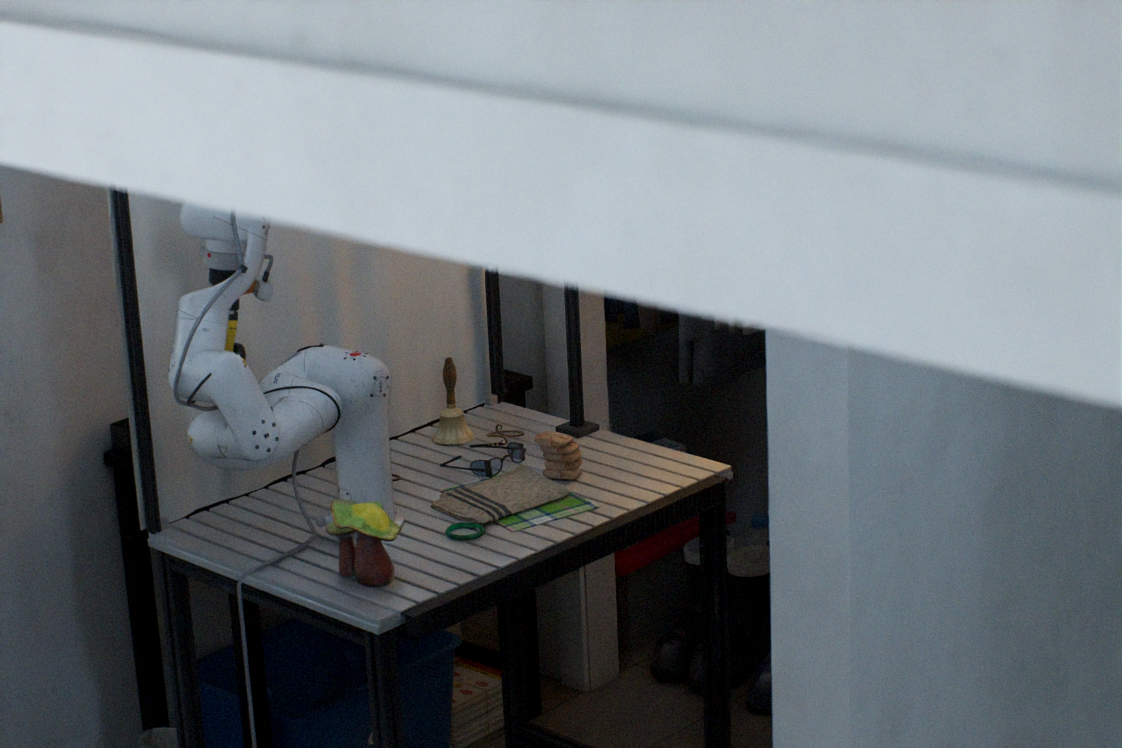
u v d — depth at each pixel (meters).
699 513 4.705
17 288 5.099
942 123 0.942
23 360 5.143
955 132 0.940
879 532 3.204
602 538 4.533
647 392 6.535
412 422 5.058
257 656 5.210
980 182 0.921
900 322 0.962
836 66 0.968
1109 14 0.882
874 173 0.952
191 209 4.248
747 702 5.864
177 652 4.667
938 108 0.942
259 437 4.227
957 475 3.314
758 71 0.993
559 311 5.725
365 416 4.481
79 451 5.293
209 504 4.729
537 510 4.624
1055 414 3.470
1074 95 0.901
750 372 6.288
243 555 4.513
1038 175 0.915
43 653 5.317
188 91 1.204
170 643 4.676
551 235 1.071
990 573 3.421
